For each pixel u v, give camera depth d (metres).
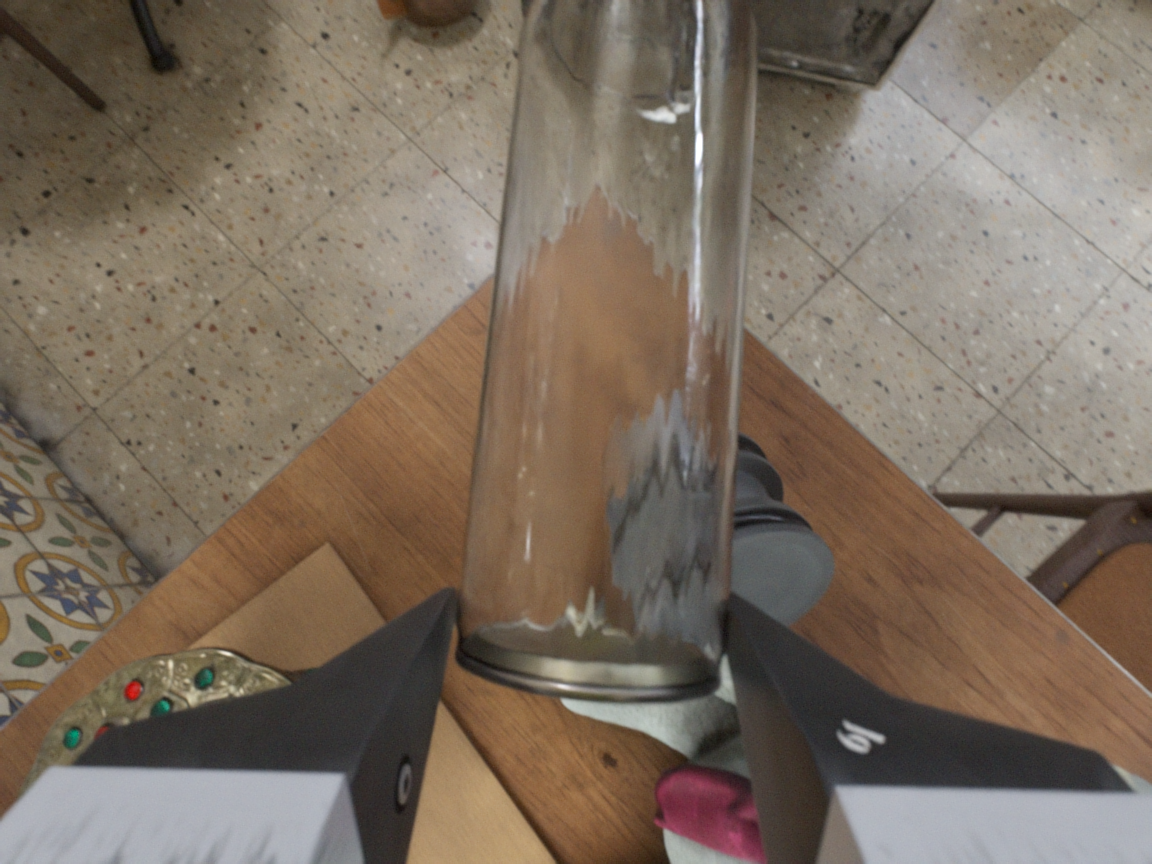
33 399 1.156
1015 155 1.256
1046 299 1.202
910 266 1.213
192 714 0.088
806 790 0.082
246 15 1.303
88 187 1.232
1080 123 1.269
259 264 1.206
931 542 0.383
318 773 0.075
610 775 0.359
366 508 0.385
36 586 0.853
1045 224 1.230
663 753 0.361
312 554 0.376
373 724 0.086
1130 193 1.243
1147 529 0.678
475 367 0.401
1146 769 0.361
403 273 1.204
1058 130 1.266
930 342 1.186
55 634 0.812
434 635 0.118
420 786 0.109
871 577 0.379
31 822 0.070
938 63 1.292
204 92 1.271
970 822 0.069
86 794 0.073
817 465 0.391
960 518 1.127
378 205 1.229
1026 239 1.224
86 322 1.183
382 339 1.181
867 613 0.375
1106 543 0.675
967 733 0.084
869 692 0.094
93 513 1.105
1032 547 1.119
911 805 0.071
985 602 0.377
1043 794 0.072
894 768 0.078
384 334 1.182
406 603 0.375
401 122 1.261
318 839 0.068
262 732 0.084
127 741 0.083
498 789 0.354
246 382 1.164
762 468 0.301
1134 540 0.676
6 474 0.995
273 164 1.243
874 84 1.234
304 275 1.202
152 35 1.241
